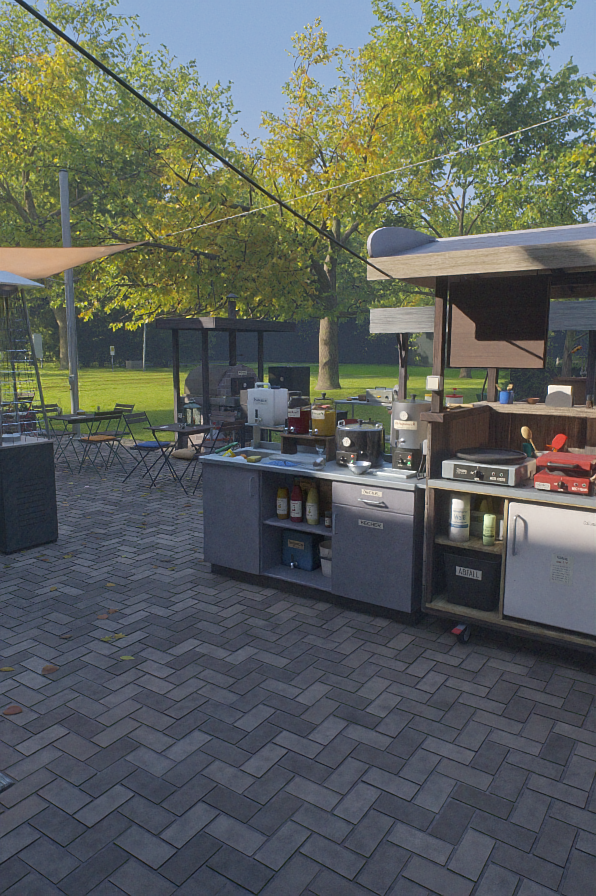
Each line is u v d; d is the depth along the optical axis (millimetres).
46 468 5173
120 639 3530
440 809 2235
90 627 3686
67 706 2869
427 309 6529
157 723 2737
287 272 17858
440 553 3680
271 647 3443
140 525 5832
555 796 2296
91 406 17759
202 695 2968
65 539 5398
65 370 37877
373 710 2843
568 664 3267
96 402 19128
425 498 3475
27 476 5038
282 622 3764
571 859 2016
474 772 2427
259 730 2690
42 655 3346
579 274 3747
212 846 2059
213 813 2206
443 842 2079
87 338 42547
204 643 3496
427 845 2067
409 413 3779
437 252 3057
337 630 3664
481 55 30765
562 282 3805
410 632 3632
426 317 6546
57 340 42507
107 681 3091
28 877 1936
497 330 3179
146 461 9210
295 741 2614
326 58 23073
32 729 2690
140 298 19454
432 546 3488
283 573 4244
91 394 22129
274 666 3243
